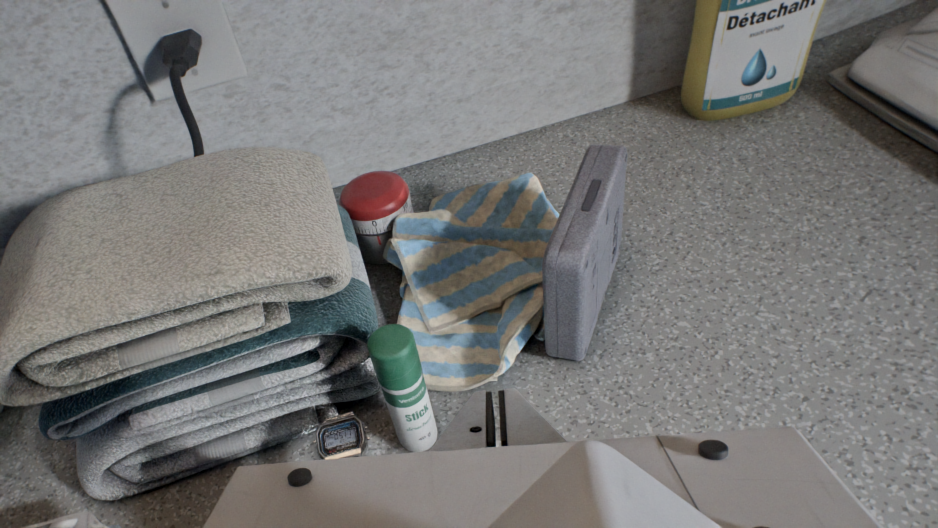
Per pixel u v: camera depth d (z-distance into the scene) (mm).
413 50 625
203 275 417
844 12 683
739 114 646
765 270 523
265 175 483
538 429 203
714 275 530
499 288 537
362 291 480
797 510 136
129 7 555
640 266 552
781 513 136
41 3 553
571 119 701
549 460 164
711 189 592
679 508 66
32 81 591
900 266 501
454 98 665
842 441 426
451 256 550
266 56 607
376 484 166
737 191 584
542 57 652
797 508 136
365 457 178
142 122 629
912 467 409
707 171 608
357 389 504
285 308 446
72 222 472
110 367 425
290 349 452
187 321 422
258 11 580
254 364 454
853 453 420
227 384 462
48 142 629
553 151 673
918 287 487
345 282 432
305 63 617
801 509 136
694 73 630
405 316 555
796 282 510
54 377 426
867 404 438
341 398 503
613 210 490
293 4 581
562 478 63
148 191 490
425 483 163
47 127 619
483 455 170
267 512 163
